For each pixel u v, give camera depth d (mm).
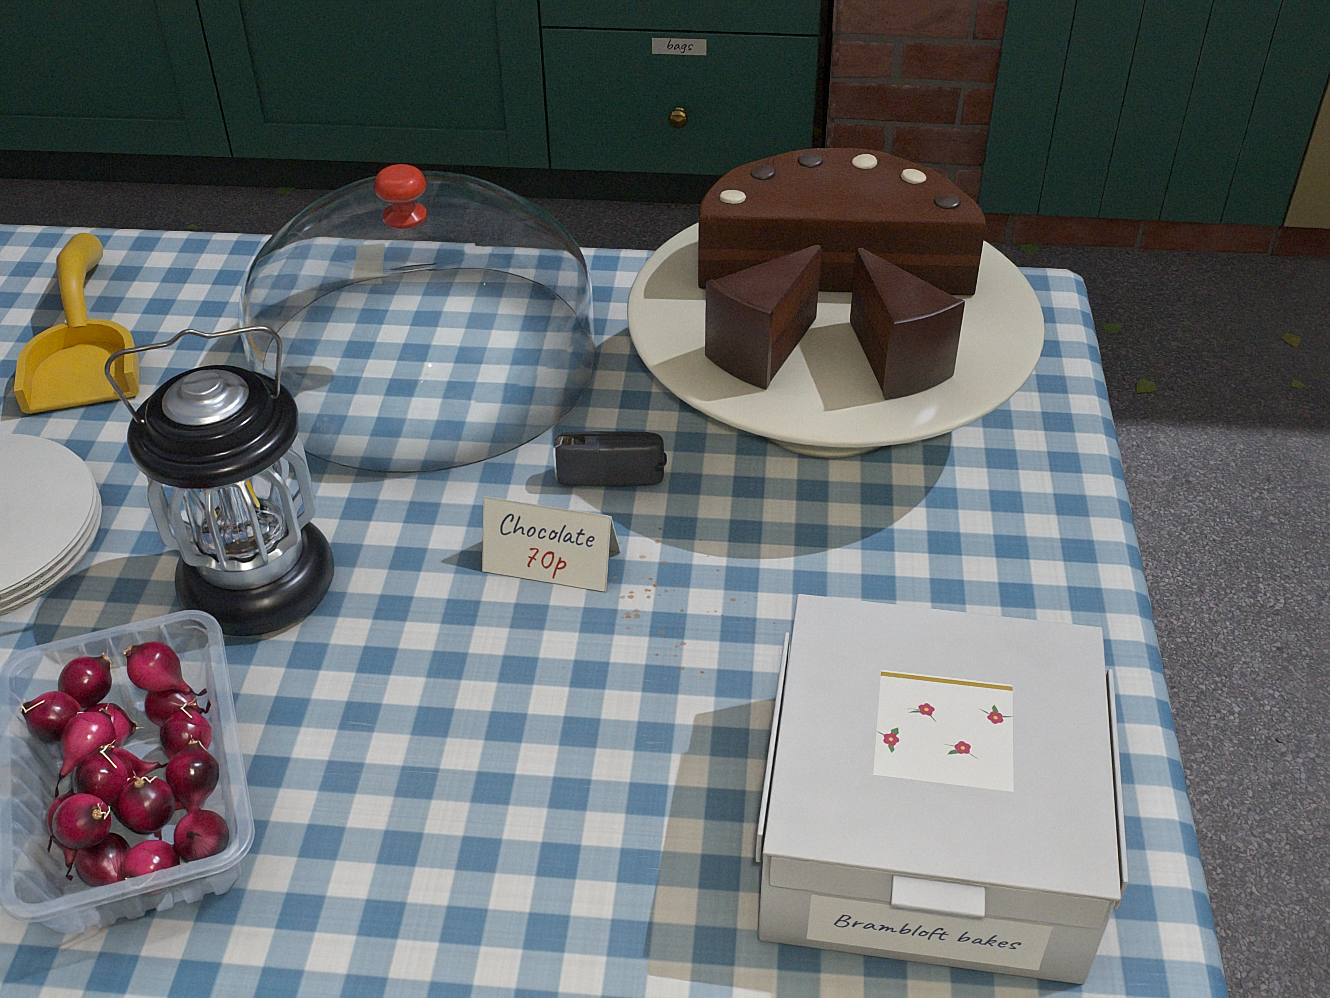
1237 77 2300
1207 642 1896
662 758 862
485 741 872
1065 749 753
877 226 1006
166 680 847
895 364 938
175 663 851
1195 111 2346
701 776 852
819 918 748
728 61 2429
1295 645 1890
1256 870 1647
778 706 776
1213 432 2200
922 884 700
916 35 2328
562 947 772
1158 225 2518
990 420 1082
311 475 1046
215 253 1255
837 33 2337
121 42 2515
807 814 726
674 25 2394
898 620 819
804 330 1003
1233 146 2381
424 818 832
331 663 918
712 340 976
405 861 812
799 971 761
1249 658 1875
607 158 2575
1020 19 2270
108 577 974
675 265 1074
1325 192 2420
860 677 789
